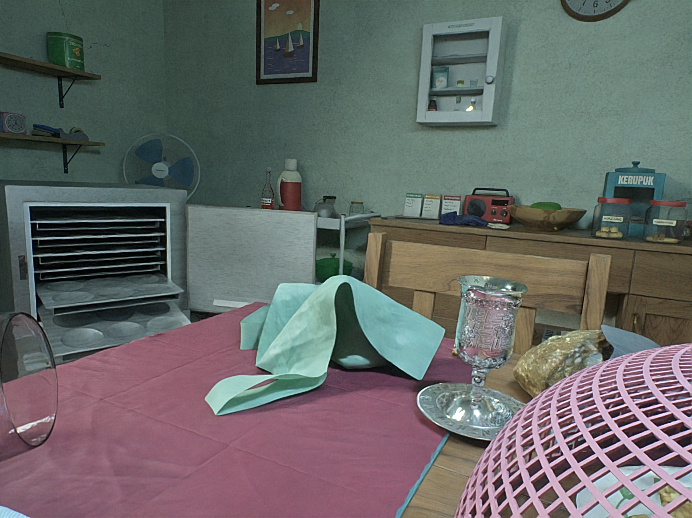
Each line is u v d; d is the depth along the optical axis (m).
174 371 0.621
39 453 0.438
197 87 3.155
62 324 1.700
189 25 3.114
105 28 2.859
